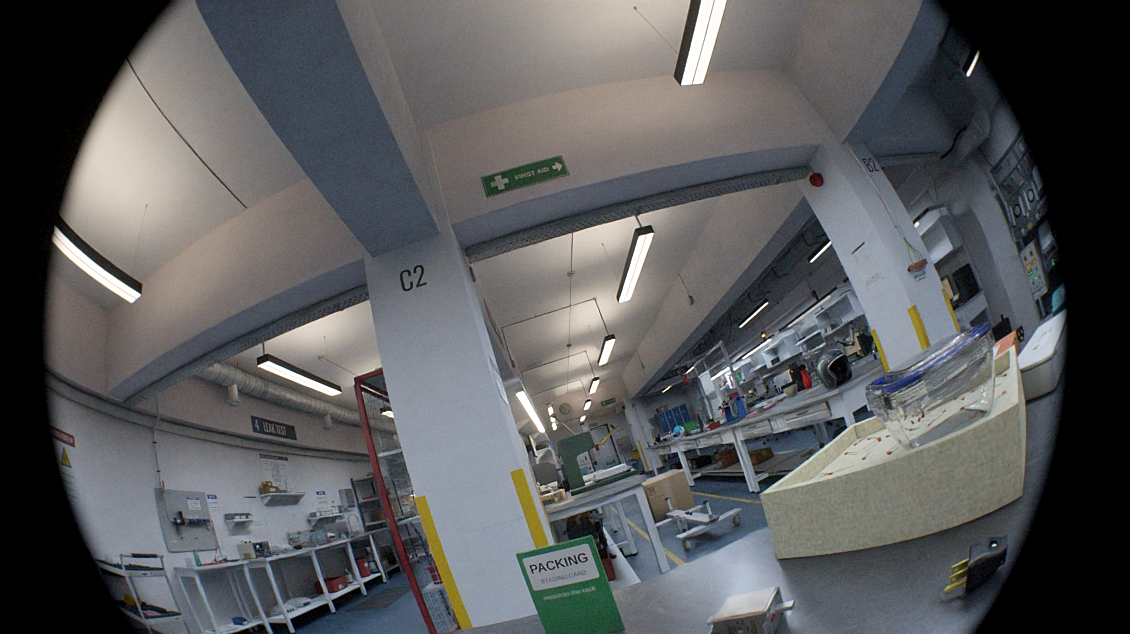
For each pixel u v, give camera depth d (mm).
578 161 2307
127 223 1661
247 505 3951
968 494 205
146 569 1346
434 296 2093
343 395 6694
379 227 1950
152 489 2405
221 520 3349
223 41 698
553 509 2370
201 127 1529
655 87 2489
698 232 5210
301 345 4504
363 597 4740
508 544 1767
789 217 3427
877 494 301
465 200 2250
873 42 1547
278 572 3951
